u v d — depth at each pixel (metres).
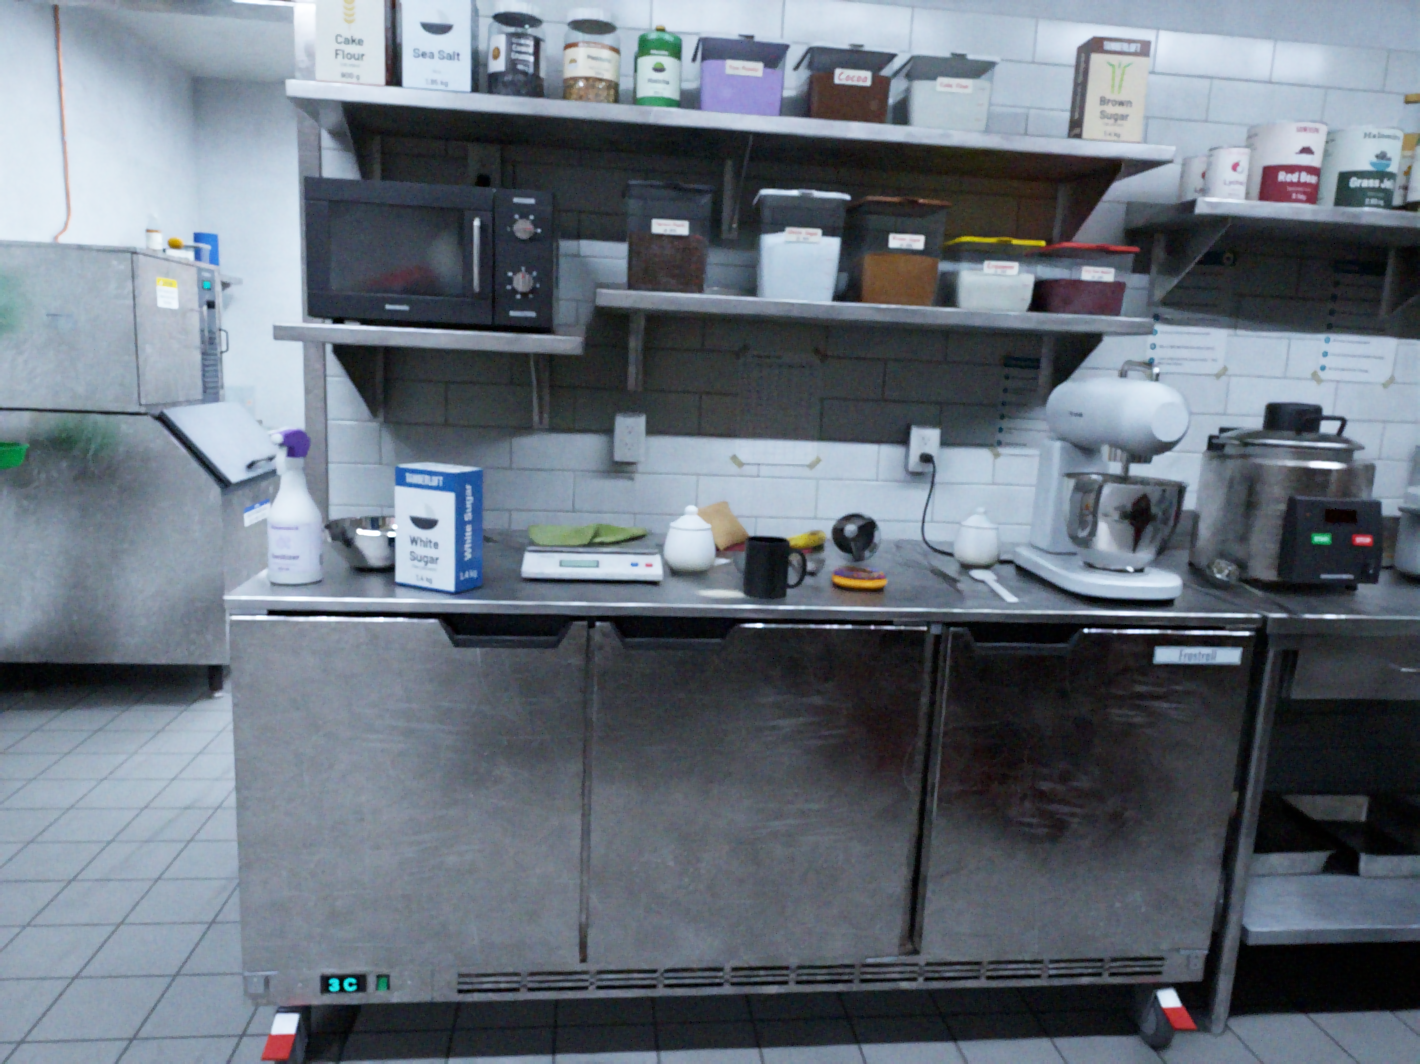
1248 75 2.397
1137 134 2.114
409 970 1.790
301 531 1.705
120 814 2.788
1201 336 2.499
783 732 1.773
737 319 2.338
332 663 1.663
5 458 3.095
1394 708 2.756
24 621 3.551
